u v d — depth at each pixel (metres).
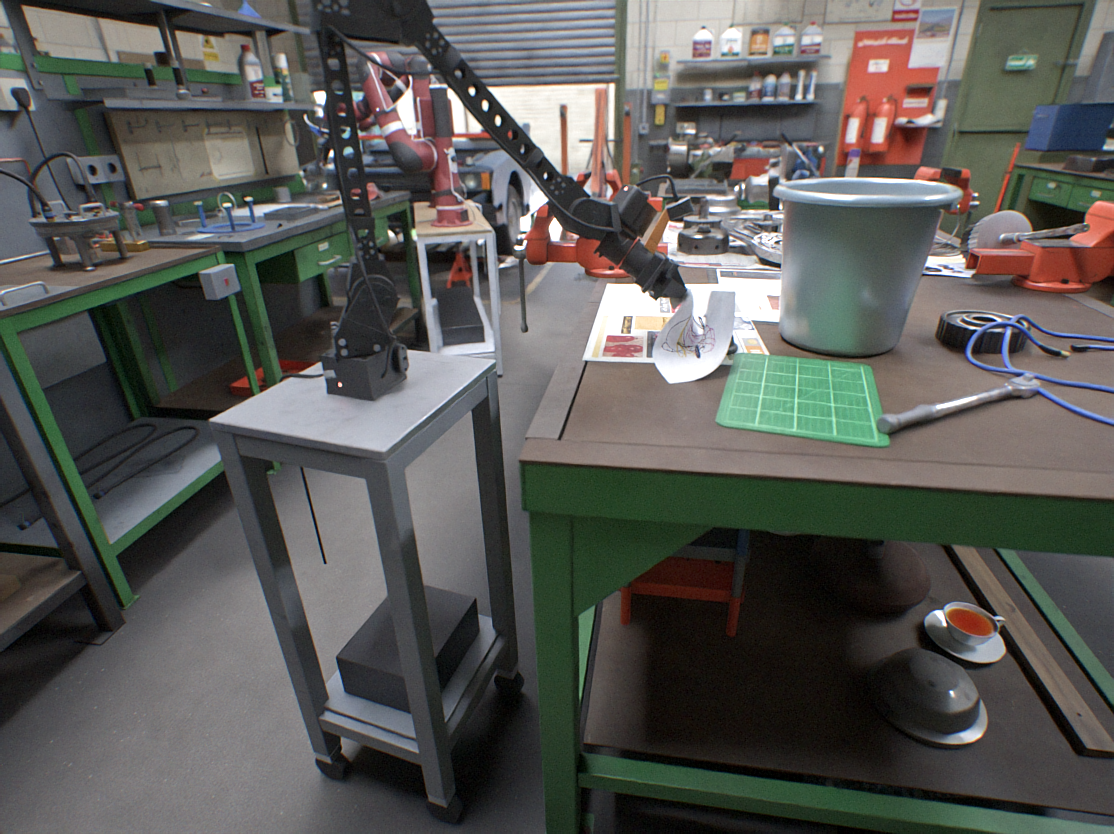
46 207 1.677
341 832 1.179
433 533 2.022
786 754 1.073
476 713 1.408
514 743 1.339
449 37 5.948
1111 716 1.126
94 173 2.156
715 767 1.280
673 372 1.010
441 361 1.091
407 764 1.301
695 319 1.178
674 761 1.294
